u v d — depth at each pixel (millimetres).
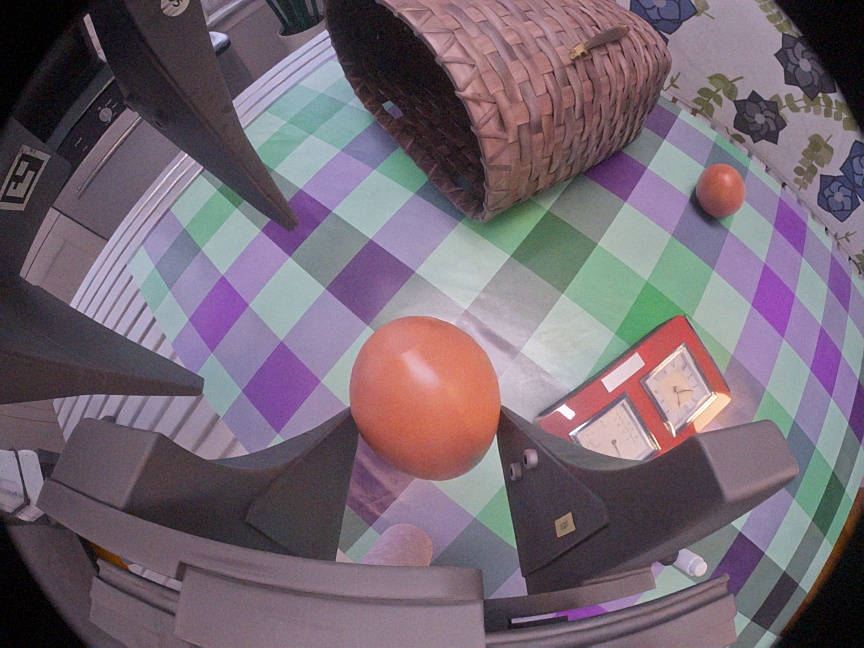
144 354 84
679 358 255
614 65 200
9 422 682
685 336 253
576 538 65
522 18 180
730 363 274
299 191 383
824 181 251
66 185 617
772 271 289
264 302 348
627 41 198
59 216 651
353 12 300
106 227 824
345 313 334
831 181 239
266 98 451
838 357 246
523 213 340
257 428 314
